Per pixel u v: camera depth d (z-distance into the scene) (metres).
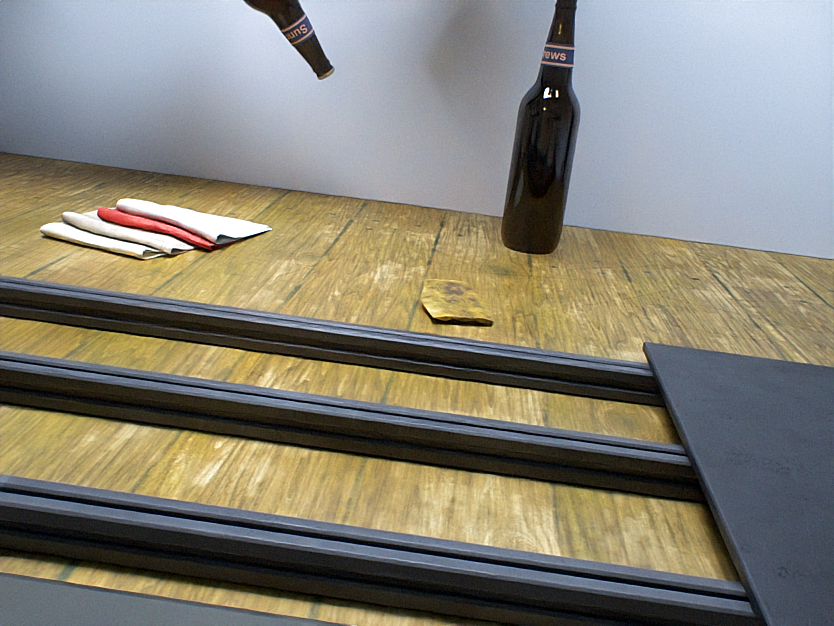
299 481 0.400
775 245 1.002
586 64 0.959
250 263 0.723
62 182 0.929
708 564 0.374
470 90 0.978
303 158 1.018
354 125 1.001
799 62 0.940
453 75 0.975
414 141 1.001
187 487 0.385
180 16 0.981
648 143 0.979
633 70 0.957
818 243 0.997
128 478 0.386
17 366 0.434
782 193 0.983
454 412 0.491
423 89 0.982
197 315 0.538
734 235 1.002
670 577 0.325
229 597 0.317
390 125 0.997
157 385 0.432
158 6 0.979
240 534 0.320
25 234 0.729
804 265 0.956
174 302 0.551
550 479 0.426
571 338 0.635
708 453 0.415
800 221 0.991
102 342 0.529
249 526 0.330
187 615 0.315
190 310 0.539
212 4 0.974
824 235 0.994
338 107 0.996
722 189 0.988
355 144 1.007
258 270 0.707
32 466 0.387
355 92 0.990
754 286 0.842
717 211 0.996
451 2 0.952
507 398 0.518
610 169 0.991
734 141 0.971
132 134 1.026
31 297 0.544
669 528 0.398
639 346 0.635
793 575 0.324
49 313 0.546
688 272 0.865
